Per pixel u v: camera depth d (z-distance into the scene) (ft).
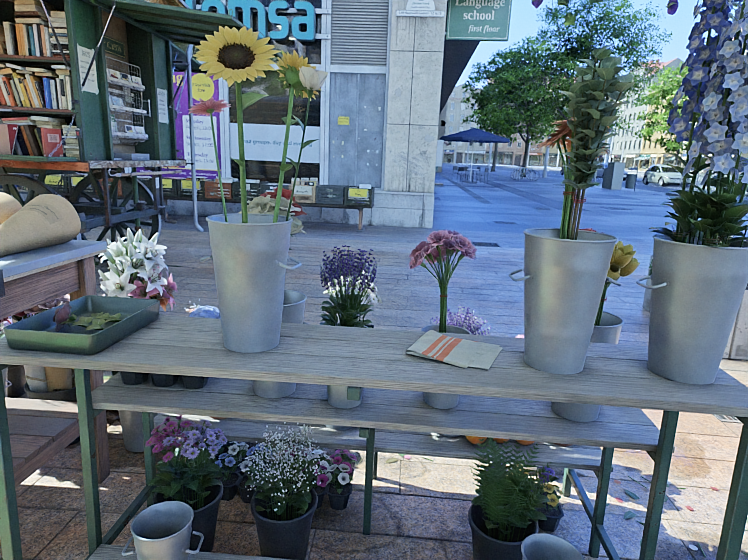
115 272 6.384
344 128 30.182
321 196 27.172
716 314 3.188
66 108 12.551
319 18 29.309
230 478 6.162
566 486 6.388
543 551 4.153
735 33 3.025
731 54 2.980
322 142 30.358
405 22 28.005
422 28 28.001
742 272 3.122
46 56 12.295
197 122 30.825
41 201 5.448
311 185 27.610
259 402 4.602
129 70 15.655
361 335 3.971
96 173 17.272
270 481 5.118
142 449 6.980
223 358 3.425
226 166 31.107
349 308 4.402
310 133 30.455
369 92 29.637
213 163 31.288
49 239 5.364
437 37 28.041
